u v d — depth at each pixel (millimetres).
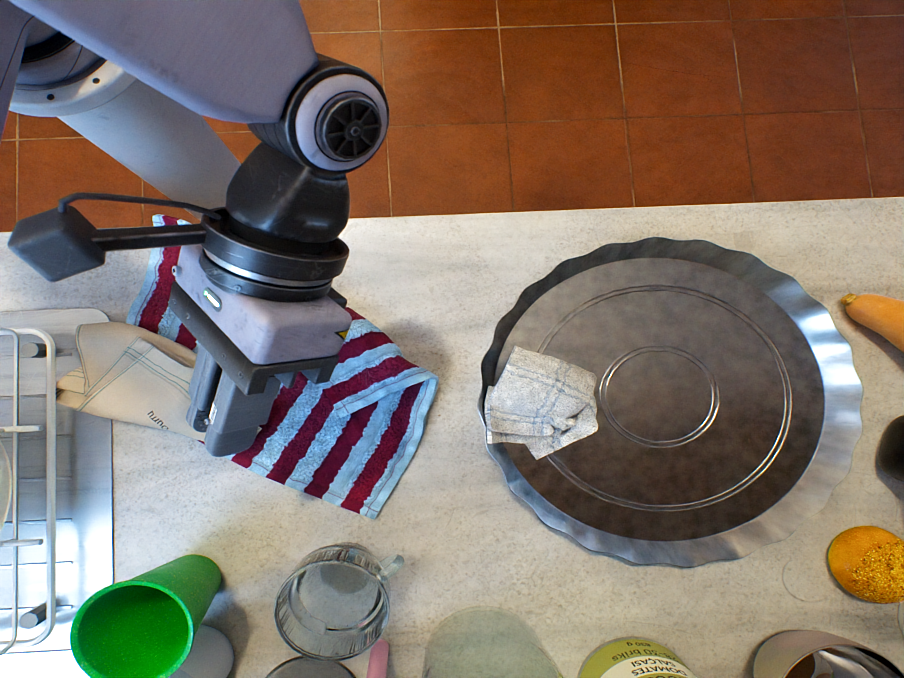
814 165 1468
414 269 500
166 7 155
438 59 1473
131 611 418
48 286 491
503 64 1476
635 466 484
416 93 1462
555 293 498
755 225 512
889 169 1472
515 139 1456
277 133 209
